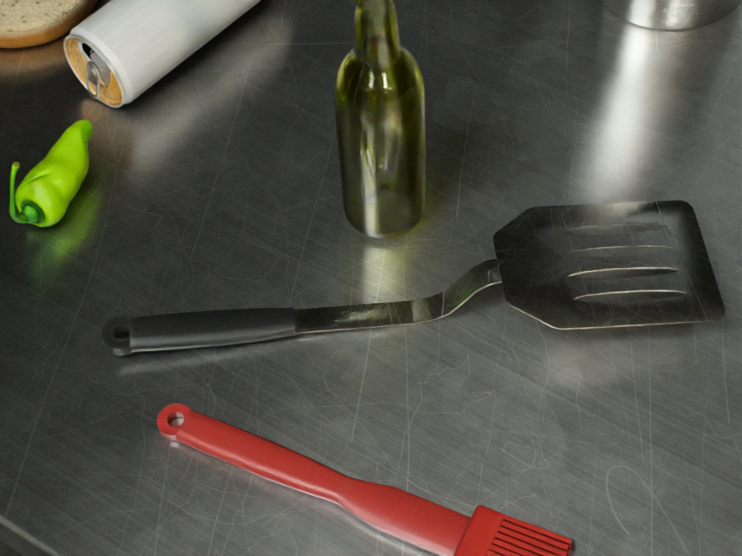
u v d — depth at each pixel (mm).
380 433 746
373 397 759
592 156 854
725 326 778
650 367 764
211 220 836
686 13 902
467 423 748
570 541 693
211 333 774
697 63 897
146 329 774
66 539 717
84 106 896
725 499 715
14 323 798
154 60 868
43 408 763
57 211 824
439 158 858
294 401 760
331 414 754
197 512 723
